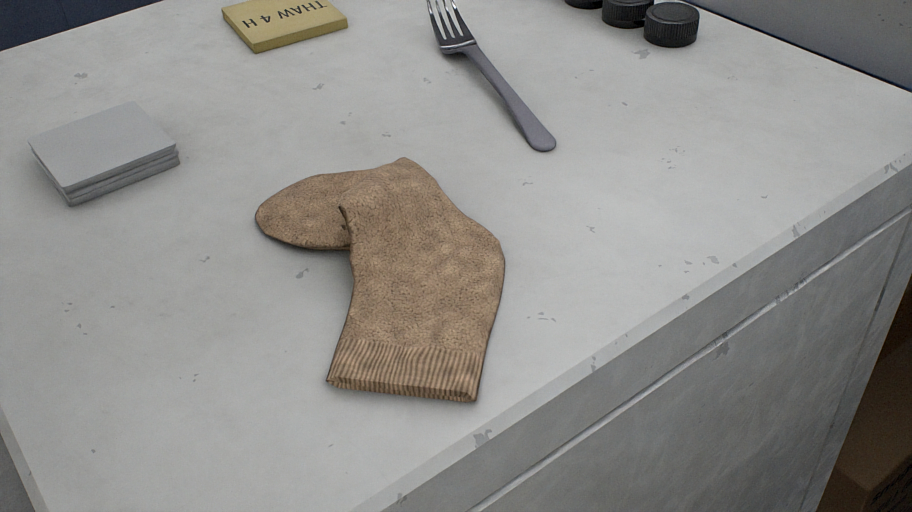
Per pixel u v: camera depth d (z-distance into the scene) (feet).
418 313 1.344
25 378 1.320
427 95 1.906
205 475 1.166
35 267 1.523
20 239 1.587
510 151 1.721
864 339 2.058
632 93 1.866
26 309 1.440
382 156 1.732
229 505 1.128
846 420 2.327
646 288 1.399
